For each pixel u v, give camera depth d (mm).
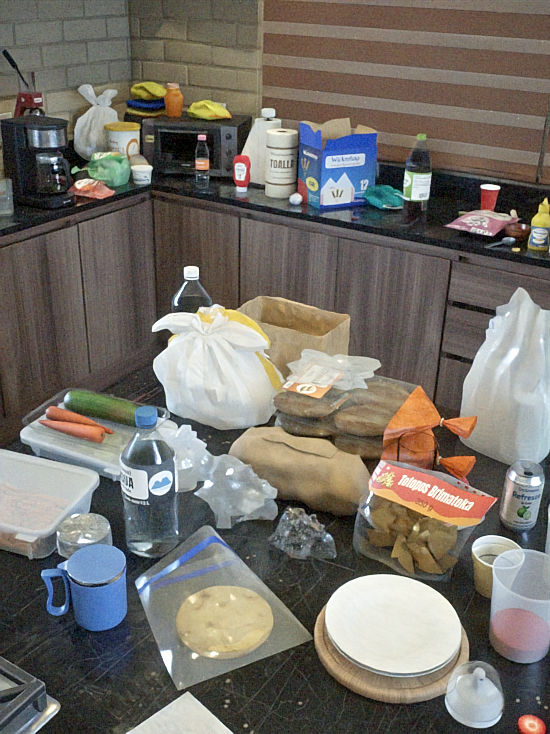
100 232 3501
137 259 3758
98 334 3659
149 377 1993
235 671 1174
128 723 1089
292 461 1500
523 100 3268
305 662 1193
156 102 4053
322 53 3649
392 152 3646
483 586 1316
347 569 1379
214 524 1480
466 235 3114
